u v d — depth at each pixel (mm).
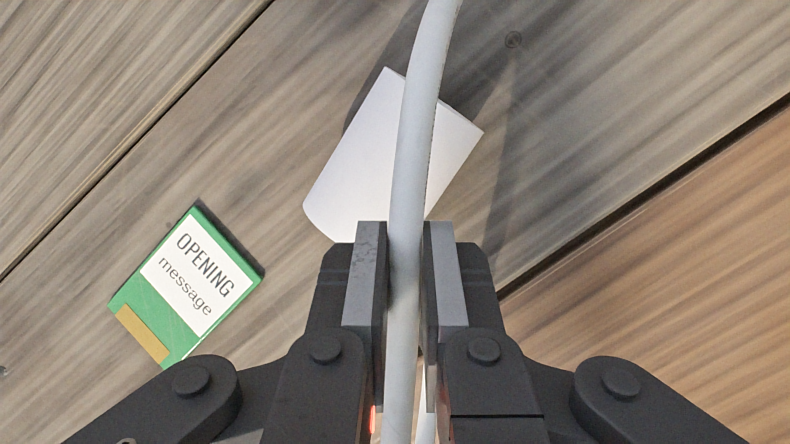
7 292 256
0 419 270
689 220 179
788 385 180
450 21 114
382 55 195
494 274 198
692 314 183
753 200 173
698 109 173
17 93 236
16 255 252
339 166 166
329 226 166
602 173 183
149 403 68
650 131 177
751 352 181
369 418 81
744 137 172
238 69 209
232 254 220
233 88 211
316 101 204
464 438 63
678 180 179
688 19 170
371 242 103
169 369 73
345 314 84
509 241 194
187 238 223
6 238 251
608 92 178
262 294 223
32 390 262
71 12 223
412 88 104
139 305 235
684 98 173
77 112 231
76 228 240
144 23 216
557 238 190
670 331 186
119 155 232
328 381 70
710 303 181
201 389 68
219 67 211
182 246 224
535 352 198
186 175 223
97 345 248
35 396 262
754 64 167
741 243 176
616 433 64
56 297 249
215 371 72
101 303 244
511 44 183
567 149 184
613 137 180
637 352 190
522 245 194
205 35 211
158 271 229
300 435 63
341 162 166
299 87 204
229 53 209
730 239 177
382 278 92
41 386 260
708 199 176
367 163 160
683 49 171
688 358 186
